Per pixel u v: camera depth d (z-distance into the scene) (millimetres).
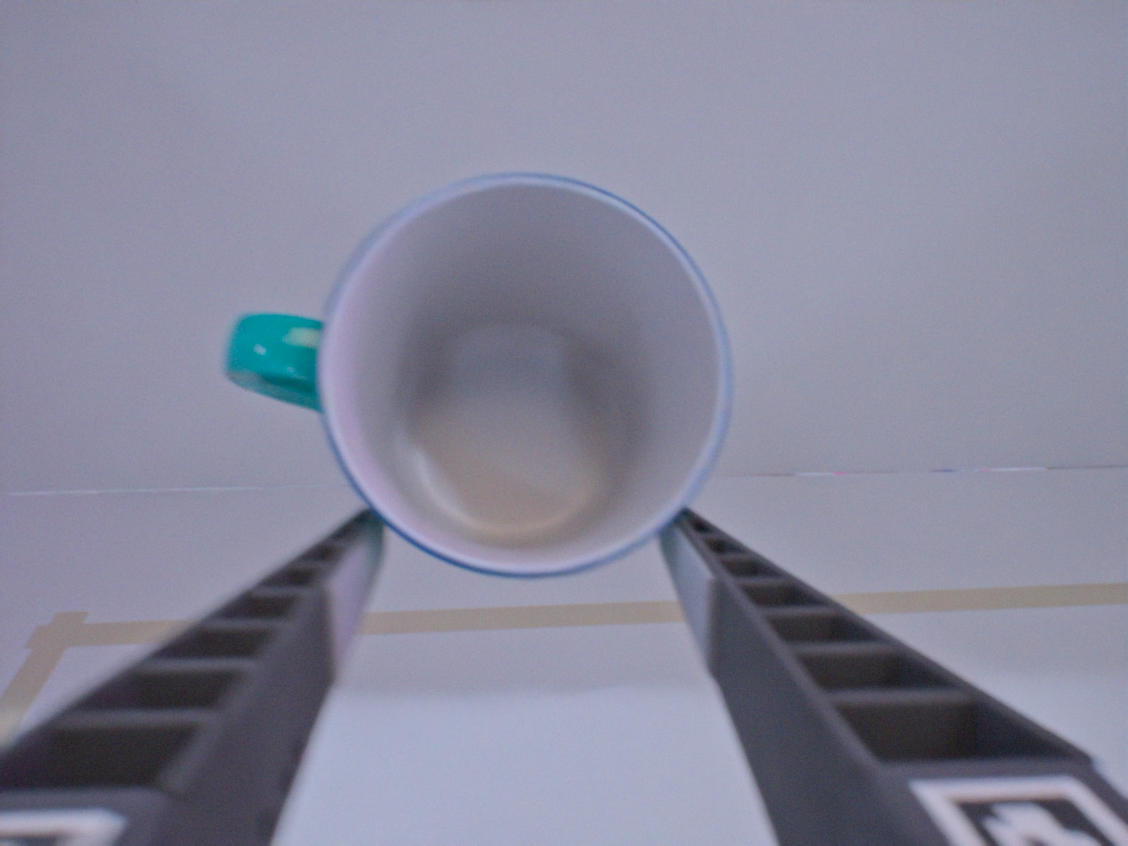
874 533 789
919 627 687
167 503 828
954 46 671
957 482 858
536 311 250
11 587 727
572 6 645
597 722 608
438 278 205
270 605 134
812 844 96
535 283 226
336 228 723
